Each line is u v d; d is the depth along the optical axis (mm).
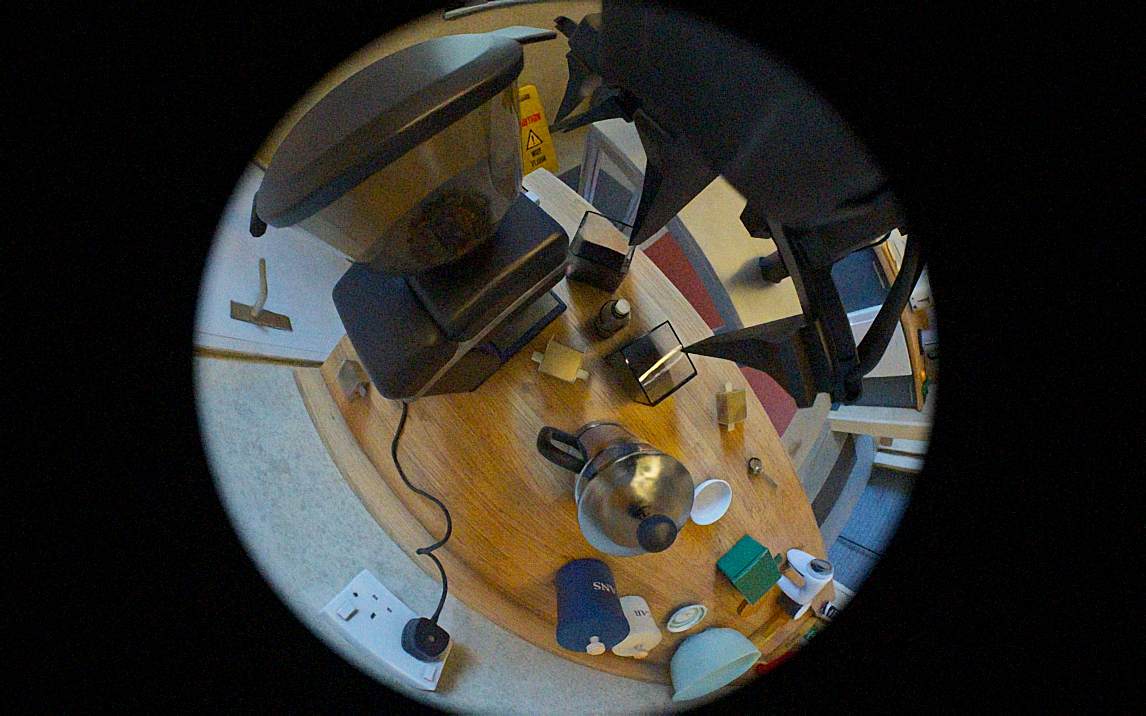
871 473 1292
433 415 331
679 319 360
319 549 138
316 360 336
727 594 316
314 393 284
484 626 228
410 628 122
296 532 125
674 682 188
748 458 346
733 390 340
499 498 325
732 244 395
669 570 321
